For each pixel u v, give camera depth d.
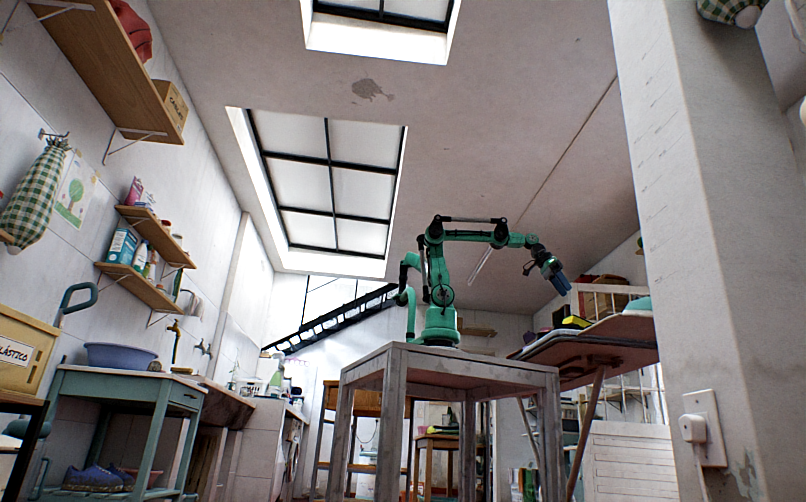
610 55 2.678
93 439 2.464
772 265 0.795
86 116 2.171
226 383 4.546
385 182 4.654
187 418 2.655
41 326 1.337
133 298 2.748
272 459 3.917
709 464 0.754
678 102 0.942
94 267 2.336
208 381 2.753
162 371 2.741
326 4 2.910
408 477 3.220
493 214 4.445
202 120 3.493
